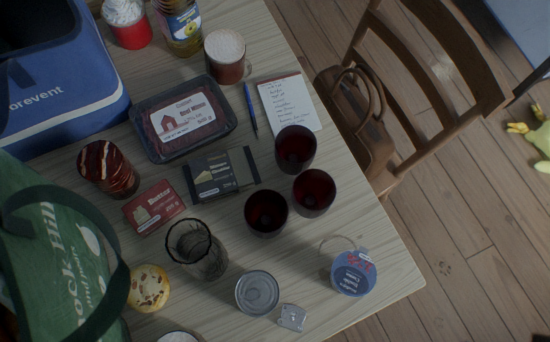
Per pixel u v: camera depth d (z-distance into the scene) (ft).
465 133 5.599
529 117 5.708
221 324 2.379
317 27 6.177
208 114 2.682
